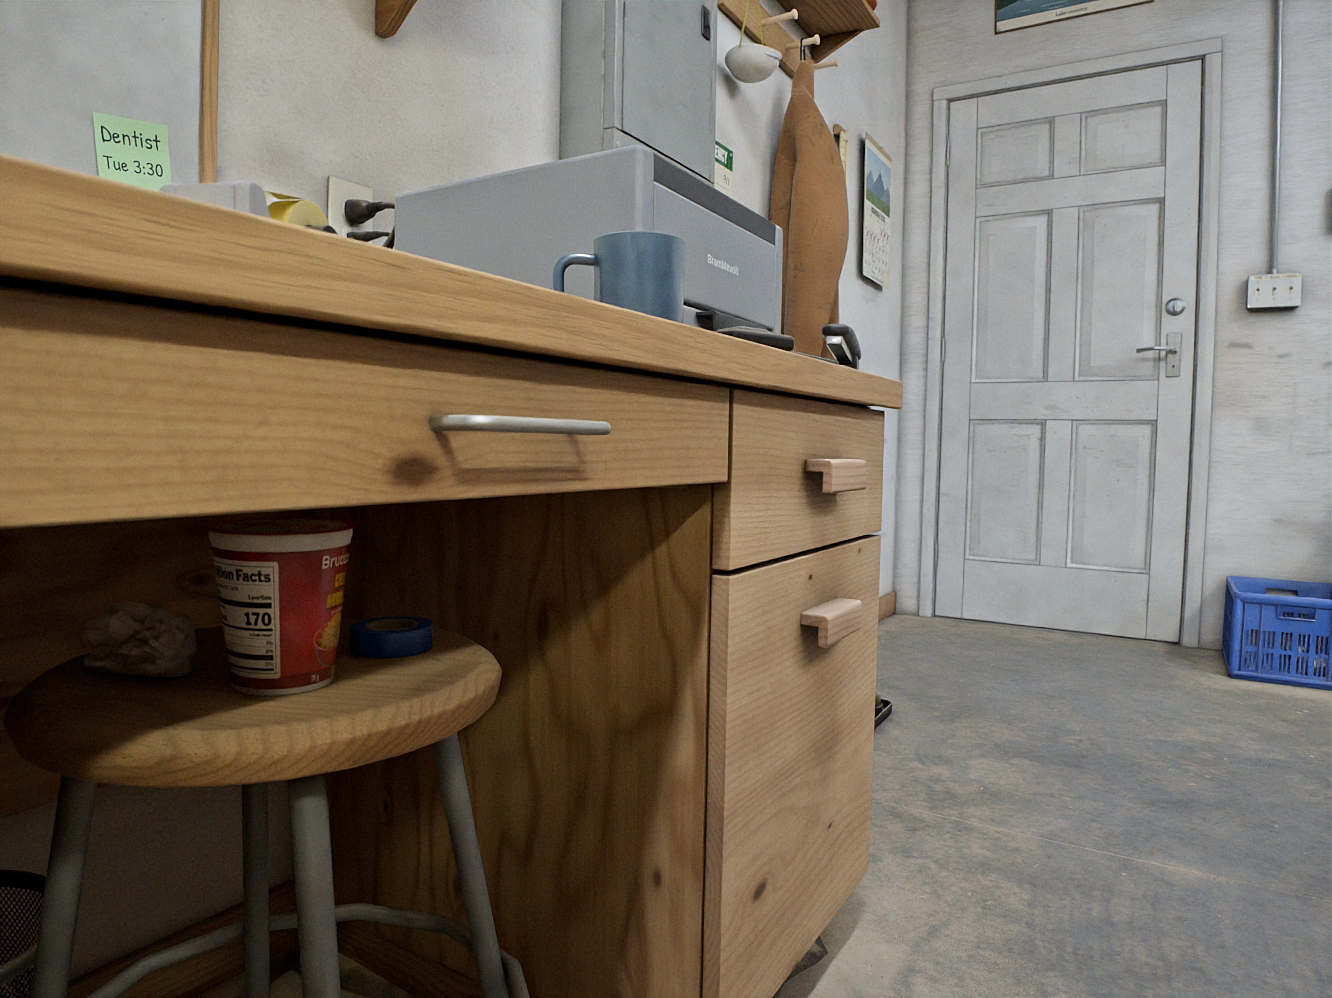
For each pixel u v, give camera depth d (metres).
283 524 0.548
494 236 0.923
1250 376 2.698
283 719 0.476
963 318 3.180
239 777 0.450
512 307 0.443
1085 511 2.987
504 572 0.852
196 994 0.947
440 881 0.923
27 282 0.290
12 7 0.751
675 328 0.586
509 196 0.909
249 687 0.519
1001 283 3.106
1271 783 1.634
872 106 2.903
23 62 0.762
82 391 0.285
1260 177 2.655
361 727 0.485
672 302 0.735
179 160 0.897
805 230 2.087
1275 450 2.670
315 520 0.575
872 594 1.067
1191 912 1.168
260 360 0.343
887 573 3.285
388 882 0.970
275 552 0.504
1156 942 1.095
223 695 0.521
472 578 0.876
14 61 0.756
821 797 0.942
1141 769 1.714
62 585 0.800
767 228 1.095
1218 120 2.697
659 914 0.769
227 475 0.333
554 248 0.881
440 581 0.901
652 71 1.491
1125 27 2.839
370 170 1.128
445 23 1.227
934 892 1.231
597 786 0.801
